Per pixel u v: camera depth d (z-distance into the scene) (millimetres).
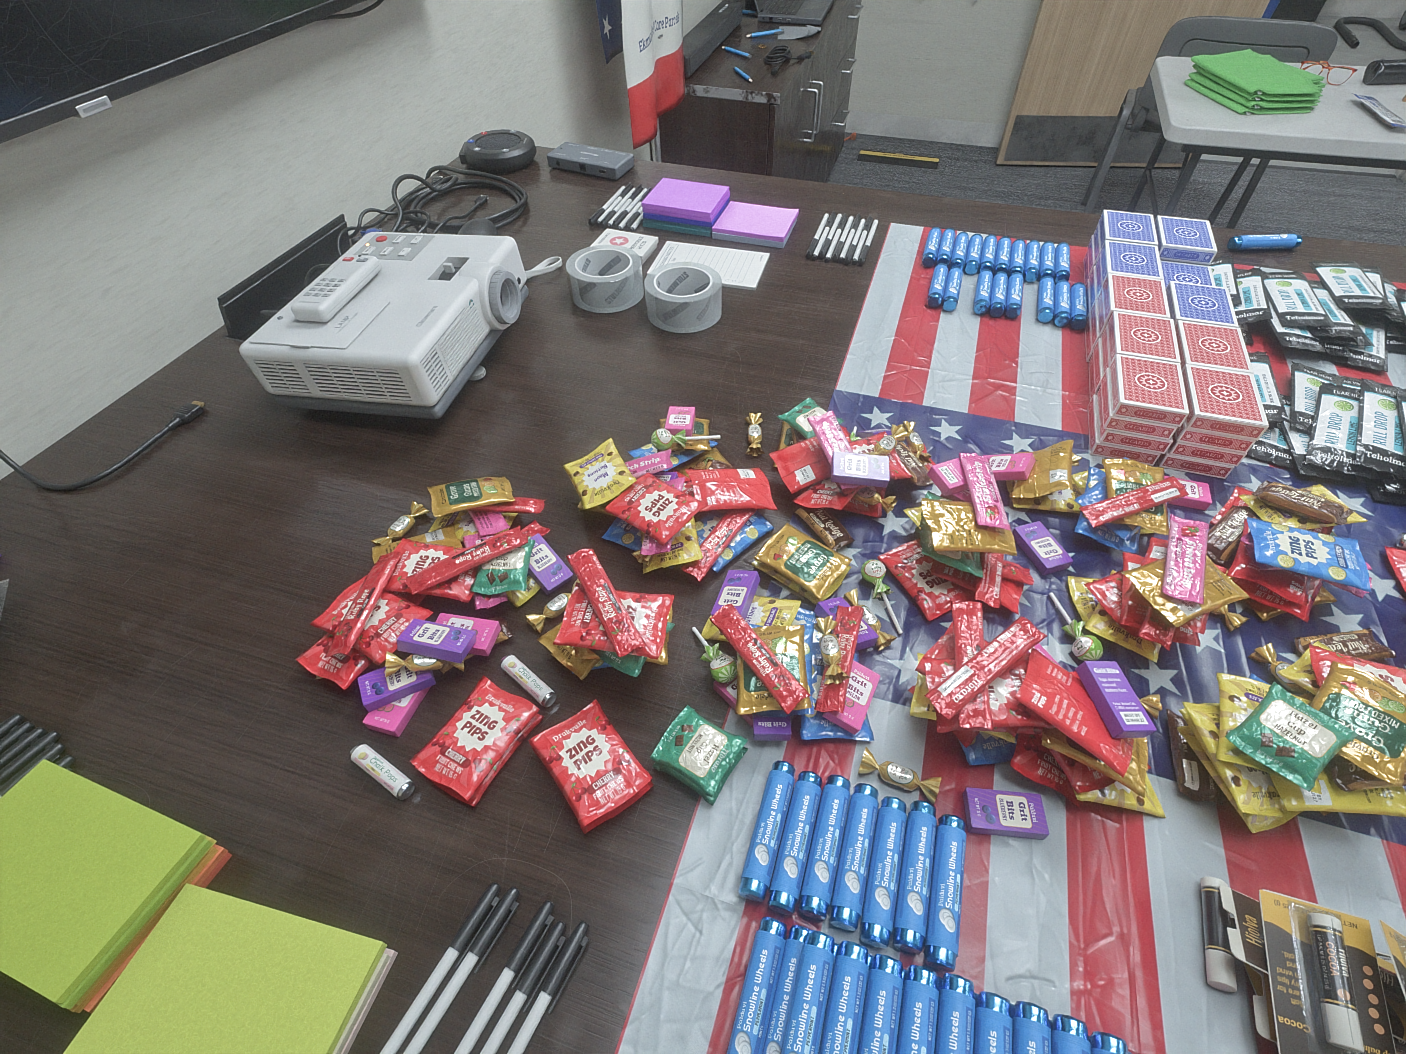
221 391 892
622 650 544
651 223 1173
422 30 1276
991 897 503
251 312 981
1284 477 778
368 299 834
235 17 884
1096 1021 456
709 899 502
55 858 489
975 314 998
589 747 551
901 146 3704
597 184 1290
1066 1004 462
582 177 1310
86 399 888
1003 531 632
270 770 568
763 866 498
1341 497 757
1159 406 741
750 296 1036
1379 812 491
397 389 778
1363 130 1858
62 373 858
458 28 1361
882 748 575
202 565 707
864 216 1200
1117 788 534
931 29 3418
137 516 752
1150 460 787
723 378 906
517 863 520
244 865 522
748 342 959
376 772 552
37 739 582
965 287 1046
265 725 594
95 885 477
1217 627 651
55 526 743
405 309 812
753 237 1132
